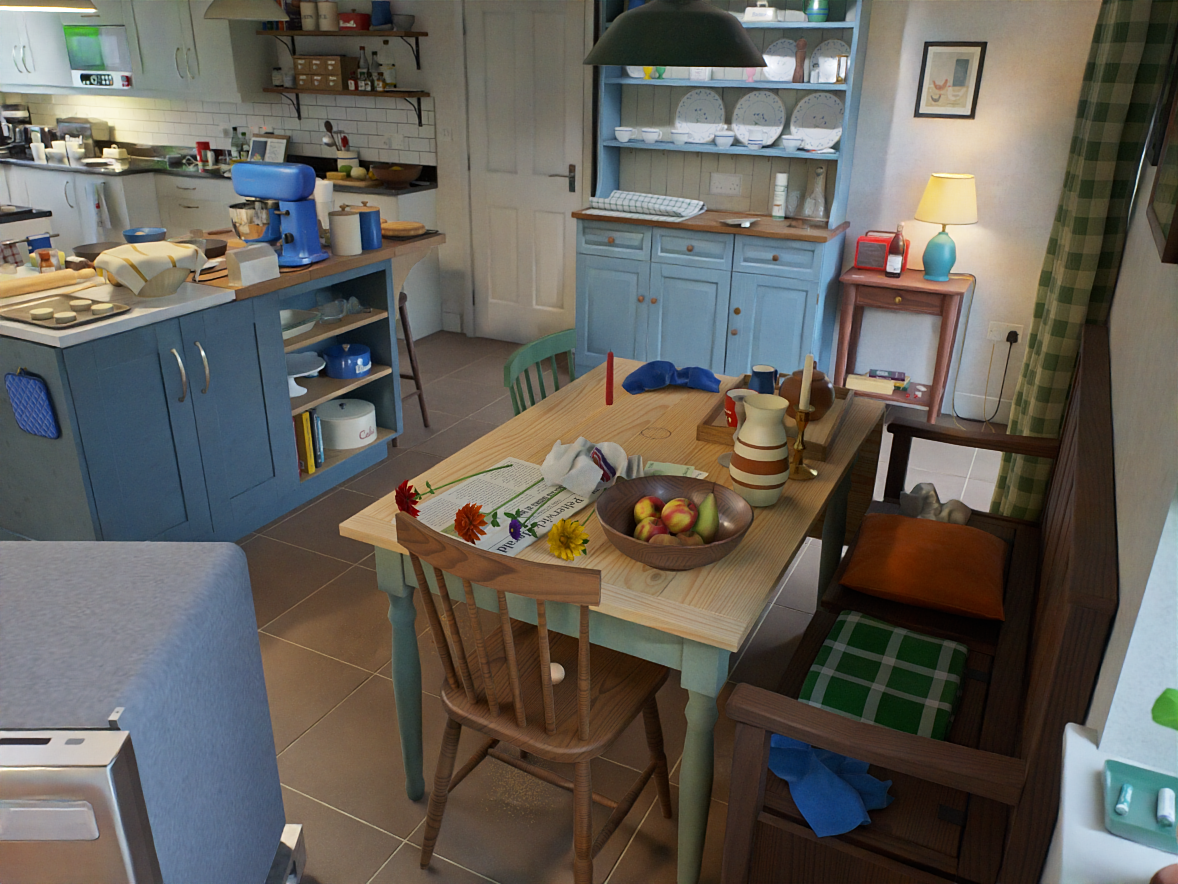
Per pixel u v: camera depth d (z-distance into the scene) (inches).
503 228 212.41
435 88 209.81
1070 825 38.07
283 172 126.10
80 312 106.45
